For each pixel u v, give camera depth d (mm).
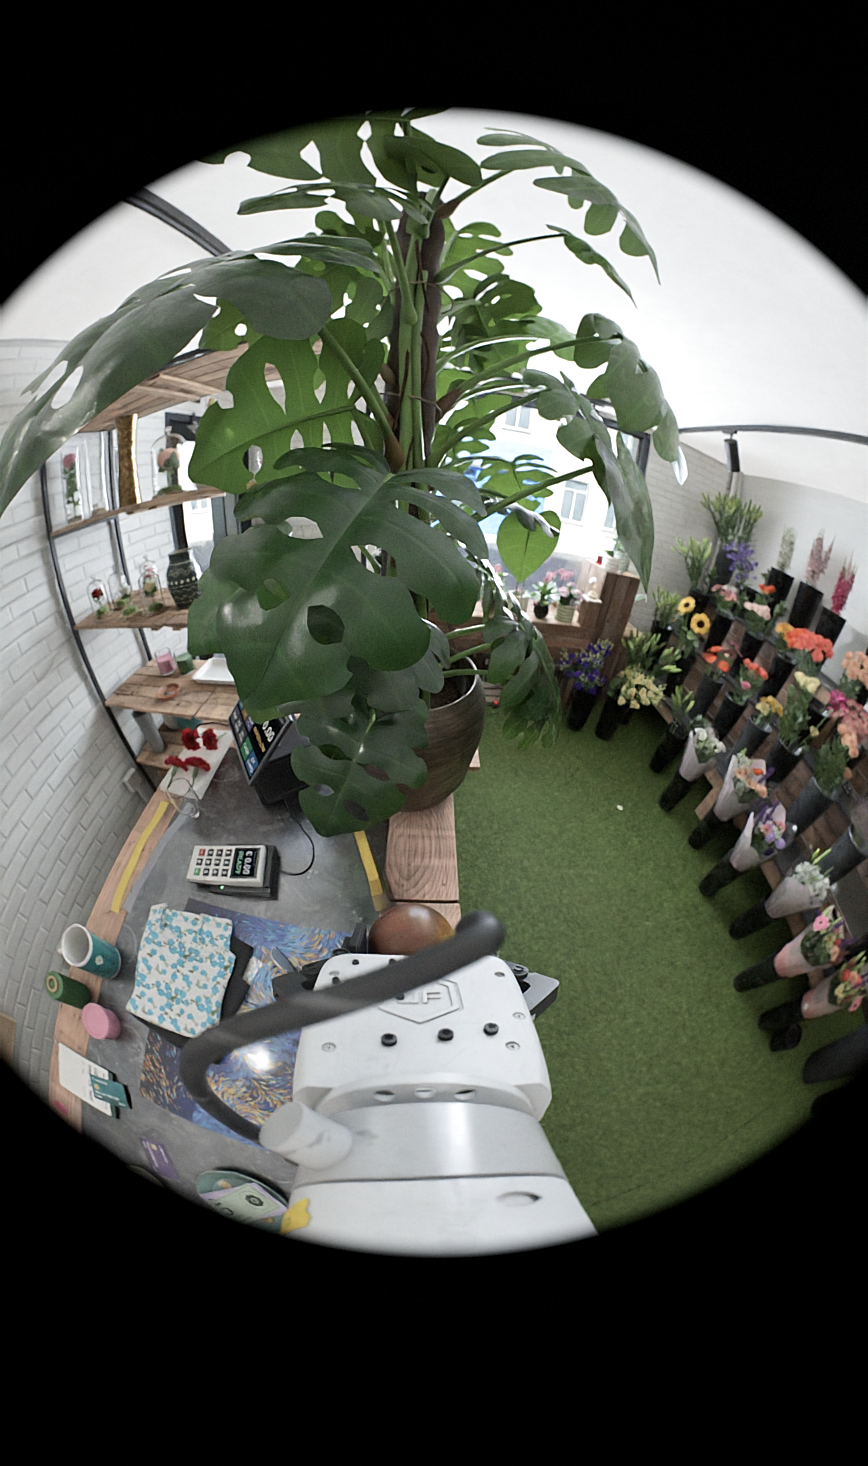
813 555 1205
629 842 1575
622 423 336
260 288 78
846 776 732
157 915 375
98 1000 191
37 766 615
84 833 803
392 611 223
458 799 1814
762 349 360
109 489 825
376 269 104
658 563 2426
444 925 204
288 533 359
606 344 377
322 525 216
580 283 474
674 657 2110
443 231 180
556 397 279
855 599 1005
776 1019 419
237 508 232
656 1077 493
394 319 281
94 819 881
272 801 662
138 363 62
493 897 1330
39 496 483
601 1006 853
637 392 309
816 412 452
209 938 383
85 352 52
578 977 979
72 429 62
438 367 370
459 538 254
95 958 224
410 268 213
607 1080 550
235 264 65
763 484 1650
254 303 83
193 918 404
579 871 1431
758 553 1883
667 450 378
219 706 1072
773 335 262
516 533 725
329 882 538
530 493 407
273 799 661
